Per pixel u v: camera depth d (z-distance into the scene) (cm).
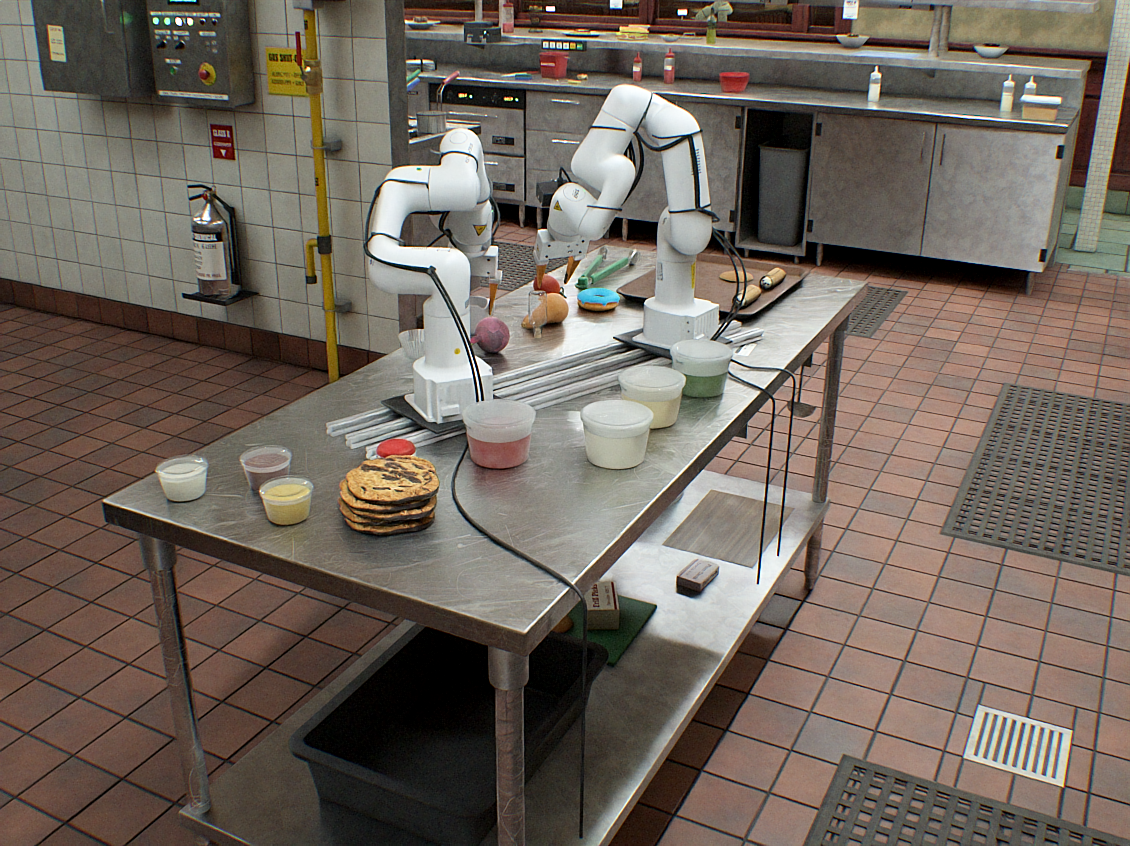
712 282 282.5
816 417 435.6
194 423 424.1
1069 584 322.2
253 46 435.6
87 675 277.5
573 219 217.4
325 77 425.0
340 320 463.3
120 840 226.0
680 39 710.9
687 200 210.2
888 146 591.9
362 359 464.1
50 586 316.3
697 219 212.1
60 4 444.9
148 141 478.9
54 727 258.6
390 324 451.8
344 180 437.6
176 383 462.3
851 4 633.3
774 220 646.9
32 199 526.9
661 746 213.6
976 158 573.4
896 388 465.0
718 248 675.1
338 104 426.5
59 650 287.1
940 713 267.3
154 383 462.7
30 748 251.4
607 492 175.1
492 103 692.2
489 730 216.7
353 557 155.9
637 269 294.4
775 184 638.5
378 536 161.5
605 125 212.9
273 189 455.8
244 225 469.9
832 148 606.0
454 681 231.1
